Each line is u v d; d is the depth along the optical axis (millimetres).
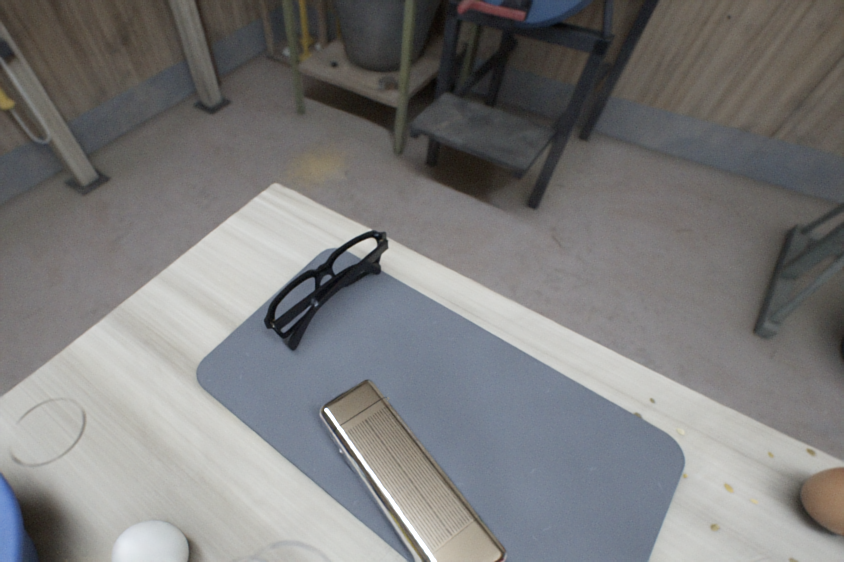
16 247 1656
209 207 1749
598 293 1454
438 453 319
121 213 1746
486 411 336
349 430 305
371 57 1795
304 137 1991
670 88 1693
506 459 315
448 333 376
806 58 1446
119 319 401
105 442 337
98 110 1913
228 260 437
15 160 1760
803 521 293
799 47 1439
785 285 1395
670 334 1358
